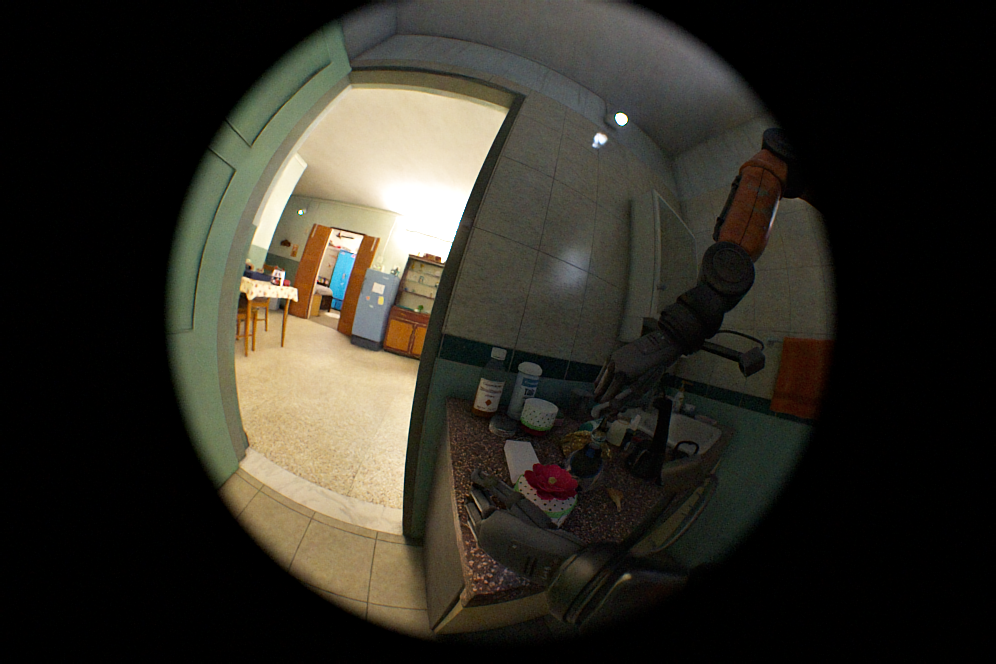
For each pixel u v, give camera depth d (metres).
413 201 2.886
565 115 0.609
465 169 1.939
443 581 0.117
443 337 0.489
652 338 0.175
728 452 0.356
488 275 0.520
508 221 0.534
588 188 0.625
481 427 0.376
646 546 0.193
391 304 3.147
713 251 0.128
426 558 0.294
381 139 1.433
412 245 3.524
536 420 0.372
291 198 2.519
